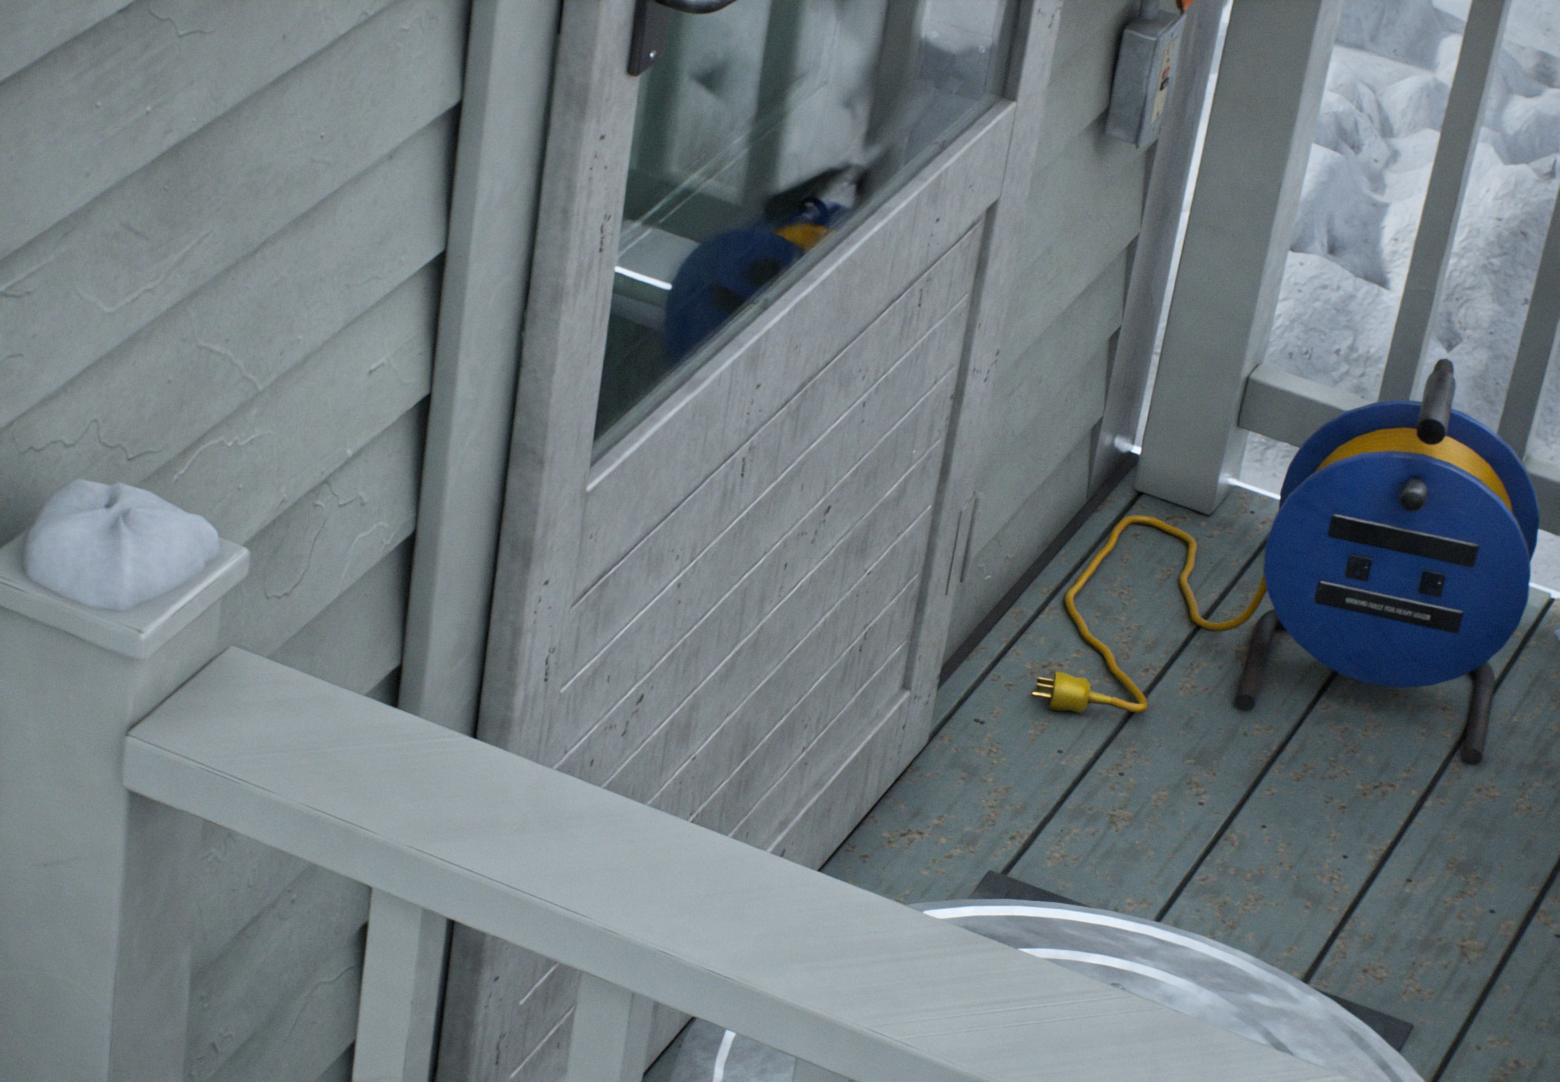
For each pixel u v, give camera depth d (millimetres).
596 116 2803
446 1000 3171
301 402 2680
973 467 3883
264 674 2366
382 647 2916
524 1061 3320
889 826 3962
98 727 2322
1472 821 4094
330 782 2288
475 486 2910
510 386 2909
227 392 2567
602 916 2220
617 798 2310
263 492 2662
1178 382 4458
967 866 3925
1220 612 4354
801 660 3637
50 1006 2428
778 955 2211
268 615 2731
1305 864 3997
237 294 2551
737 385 3228
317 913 2973
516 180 2802
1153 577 4394
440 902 2254
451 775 2308
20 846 2385
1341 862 4007
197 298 2509
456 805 2285
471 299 2799
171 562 2302
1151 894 3925
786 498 3456
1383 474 4091
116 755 2325
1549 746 4222
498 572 2981
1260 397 4454
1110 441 4519
